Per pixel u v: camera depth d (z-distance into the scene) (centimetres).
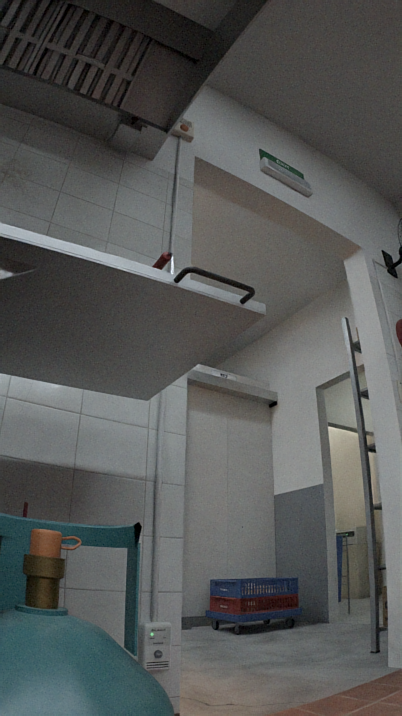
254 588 284.6
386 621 186.8
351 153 264.1
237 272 388.3
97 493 105.2
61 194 136.1
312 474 366.3
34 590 40.2
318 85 220.0
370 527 208.4
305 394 402.3
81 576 94.2
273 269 382.9
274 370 453.6
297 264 375.2
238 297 69.3
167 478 117.3
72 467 104.5
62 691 29.0
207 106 212.3
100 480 107.0
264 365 471.4
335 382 383.2
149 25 137.2
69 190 138.6
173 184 168.4
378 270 236.6
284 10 178.6
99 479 107.0
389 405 195.1
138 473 113.4
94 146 153.7
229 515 367.3
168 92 154.4
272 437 428.1
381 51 193.5
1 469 94.7
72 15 126.6
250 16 113.9
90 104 141.8
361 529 516.5
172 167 172.9
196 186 298.6
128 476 111.6
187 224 162.8
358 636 228.6
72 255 55.5
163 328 74.2
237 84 223.5
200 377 394.4
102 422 113.8
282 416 423.3
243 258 370.5
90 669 32.8
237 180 198.0
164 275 62.7
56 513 97.6
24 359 83.4
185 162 179.1
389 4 166.1
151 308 68.3
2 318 68.8
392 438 188.5
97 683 31.6
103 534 53.2
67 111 143.8
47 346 78.7
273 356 461.2
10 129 135.1
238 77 219.1
